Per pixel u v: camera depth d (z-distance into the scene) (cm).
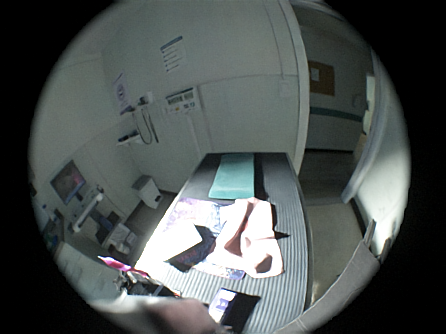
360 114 92.4
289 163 57.3
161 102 80.4
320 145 172.1
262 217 35.6
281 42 34.7
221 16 30.7
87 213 43.9
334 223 71.9
